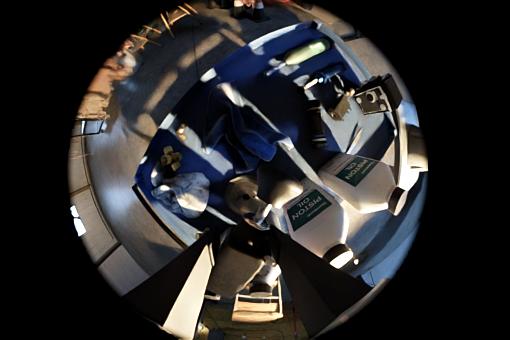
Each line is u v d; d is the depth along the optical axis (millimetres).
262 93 254
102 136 1316
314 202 192
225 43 835
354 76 194
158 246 1825
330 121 252
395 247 1442
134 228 1834
